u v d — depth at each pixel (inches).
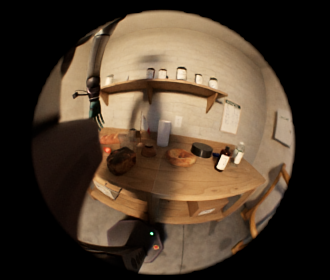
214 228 18.64
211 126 29.94
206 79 23.05
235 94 22.35
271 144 16.00
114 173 12.46
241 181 12.01
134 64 23.39
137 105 30.66
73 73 12.18
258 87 14.59
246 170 15.80
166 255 8.47
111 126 35.45
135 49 19.41
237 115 25.38
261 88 13.51
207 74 22.00
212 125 29.84
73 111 25.60
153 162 18.90
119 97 29.88
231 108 25.01
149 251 8.00
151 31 12.43
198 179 14.33
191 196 10.53
